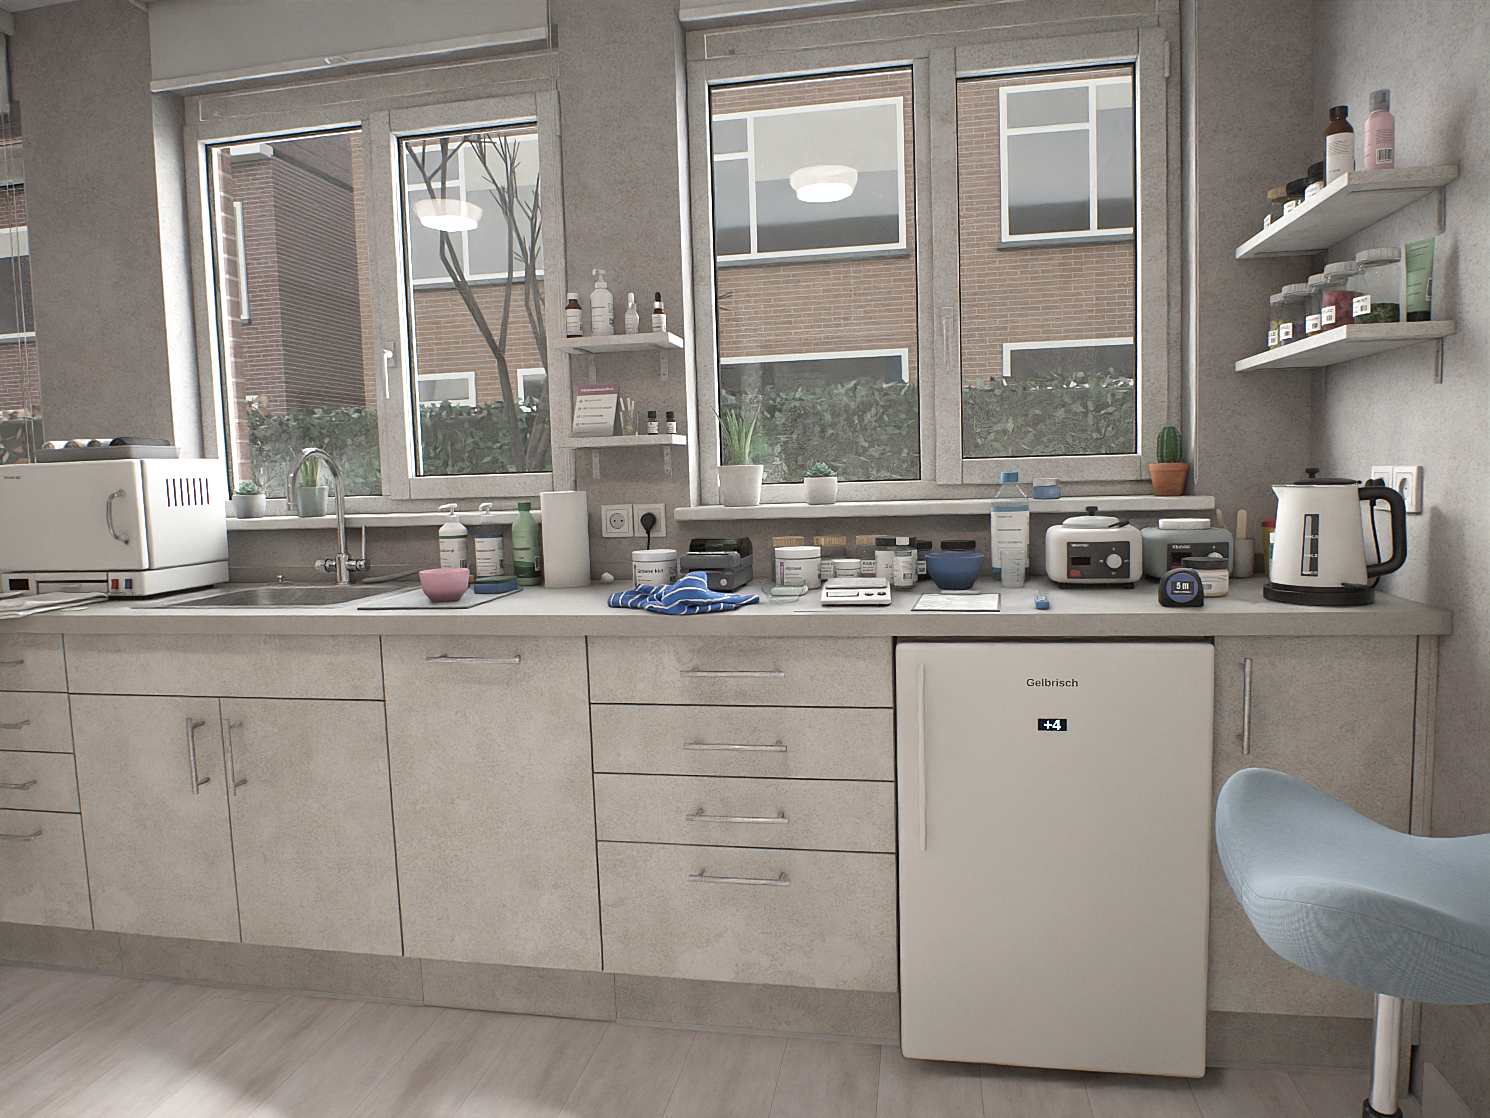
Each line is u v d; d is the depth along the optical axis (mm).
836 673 1743
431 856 1930
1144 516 2151
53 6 2538
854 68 2295
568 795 1862
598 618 1775
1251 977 1658
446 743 1900
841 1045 1861
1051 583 2033
